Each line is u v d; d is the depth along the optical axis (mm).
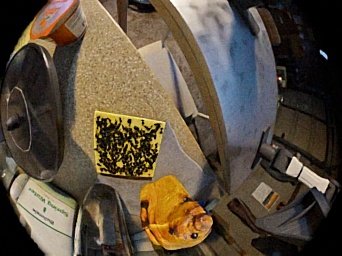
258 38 123
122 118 122
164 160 183
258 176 1160
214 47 100
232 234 737
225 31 95
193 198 296
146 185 182
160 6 71
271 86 207
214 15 78
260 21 104
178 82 788
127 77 114
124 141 132
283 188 714
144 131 137
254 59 137
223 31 94
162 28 729
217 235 840
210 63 107
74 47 62
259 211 763
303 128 869
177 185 164
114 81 109
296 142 906
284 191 671
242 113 169
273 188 847
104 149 122
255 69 147
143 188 176
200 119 1327
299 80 1348
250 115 186
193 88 1129
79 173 124
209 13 75
